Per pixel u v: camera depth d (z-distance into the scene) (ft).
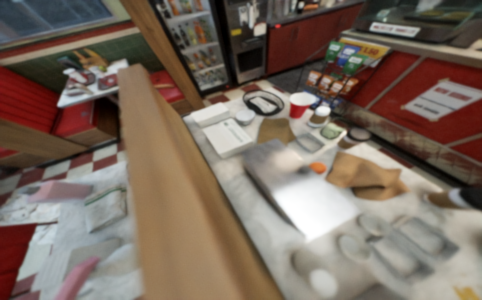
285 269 1.077
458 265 0.983
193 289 0.372
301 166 0.943
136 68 1.396
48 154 5.200
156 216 0.498
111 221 1.843
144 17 3.227
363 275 1.009
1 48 4.588
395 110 3.738
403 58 3.061
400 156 4.285
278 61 7.030
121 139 6.317
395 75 3.331
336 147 1.672
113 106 7.373
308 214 0.825
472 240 1.051
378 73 3.577
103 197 2.055
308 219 0.809
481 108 2.608
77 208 2.067
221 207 1.018
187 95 5.448
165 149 0.688
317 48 7.329
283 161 1.056
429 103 3.129
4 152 4.591
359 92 4.226
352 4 6.097
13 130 4.091
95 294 1.454
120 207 1.908
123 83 1.217
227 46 5.922
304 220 0.809
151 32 3.492
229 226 0.898
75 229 1.884
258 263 0.960
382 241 1.108
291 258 1.112
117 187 2.128
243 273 0.634
